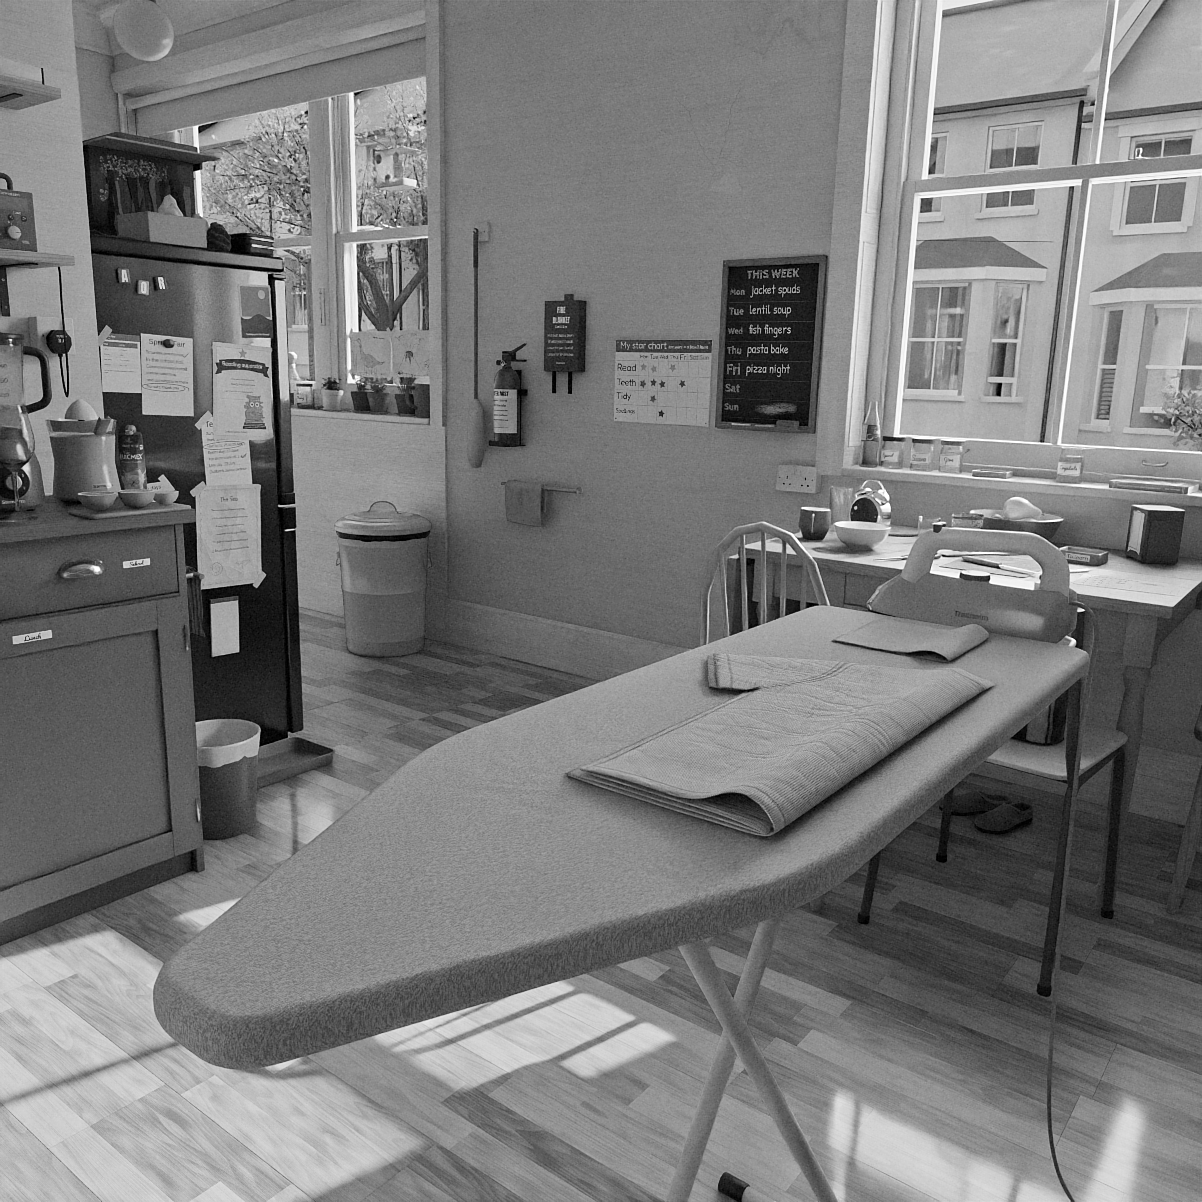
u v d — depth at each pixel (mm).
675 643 3887
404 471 4631
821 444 3373
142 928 2235
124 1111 1690
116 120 5586
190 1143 1624
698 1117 1101
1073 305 3012
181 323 2805
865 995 2060
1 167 2310
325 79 4664
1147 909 2427
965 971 2152
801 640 1288
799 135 3280
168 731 2341
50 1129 1646
